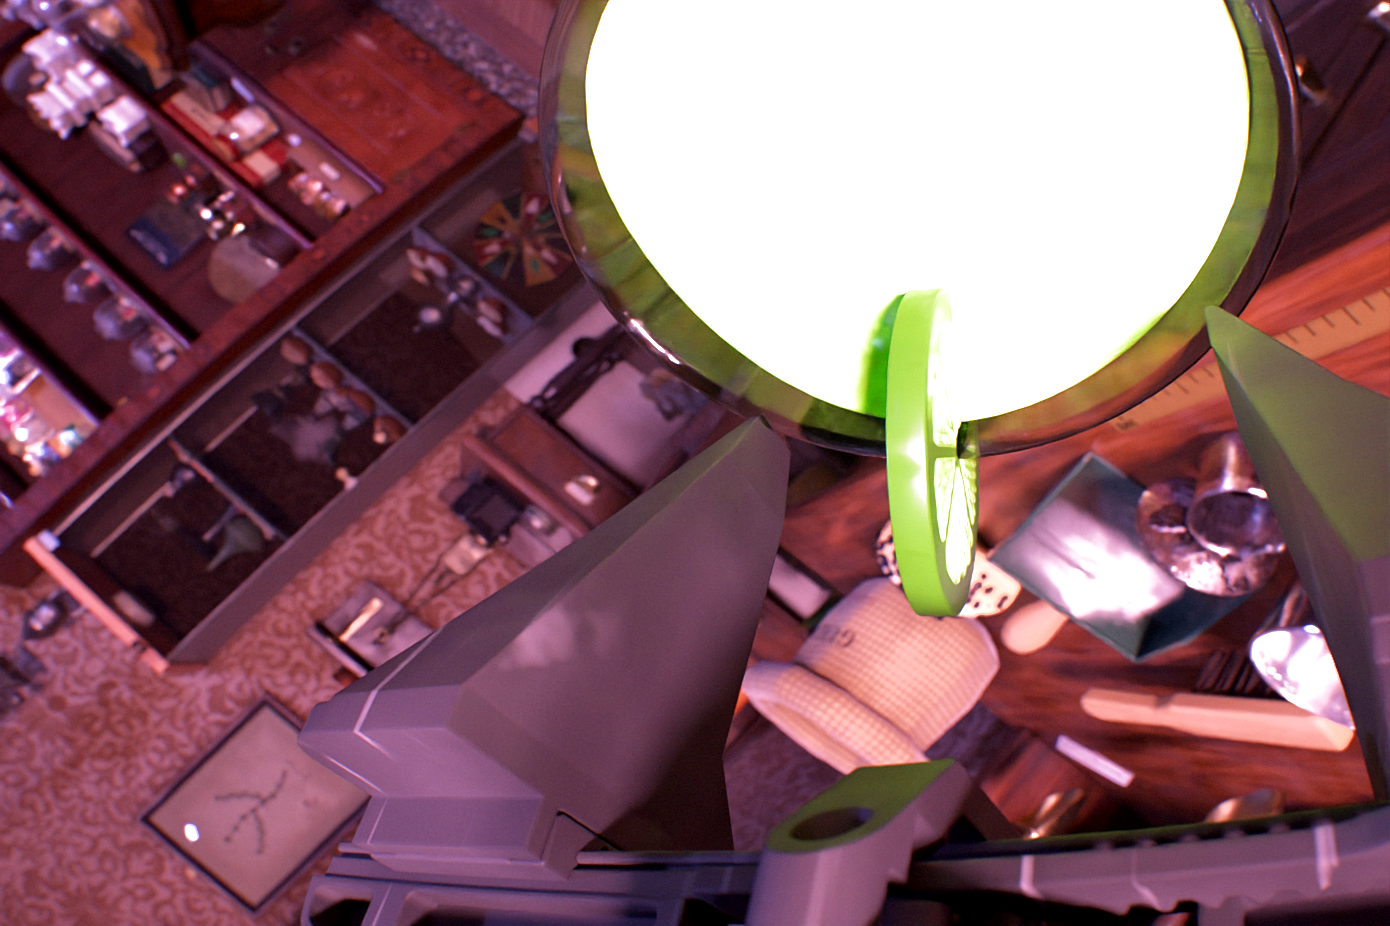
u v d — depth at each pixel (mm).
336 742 117
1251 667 556
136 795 2279
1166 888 74
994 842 95
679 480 151
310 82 2509
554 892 115
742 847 1992
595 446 2770
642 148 162
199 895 2254
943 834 88
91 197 2606
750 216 165
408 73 2572
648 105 158
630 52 153
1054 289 156
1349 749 569
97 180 2621
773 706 854
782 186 160
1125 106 138
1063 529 590
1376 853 65
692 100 155
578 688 125
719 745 145
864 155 154
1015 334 160
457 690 110
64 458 2150
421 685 114
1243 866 70
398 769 120
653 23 151
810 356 172
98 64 2393
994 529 656
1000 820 102
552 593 127
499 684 115
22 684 2034
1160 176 143
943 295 155
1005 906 82
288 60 2509
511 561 2637
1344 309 329
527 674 118
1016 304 159
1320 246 332
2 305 2480
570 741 122
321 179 2485
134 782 2290
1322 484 82
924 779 90
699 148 160
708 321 175
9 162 2574
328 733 116
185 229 2606
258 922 2270
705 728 143
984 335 162
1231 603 508
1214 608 529
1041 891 78
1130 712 618
